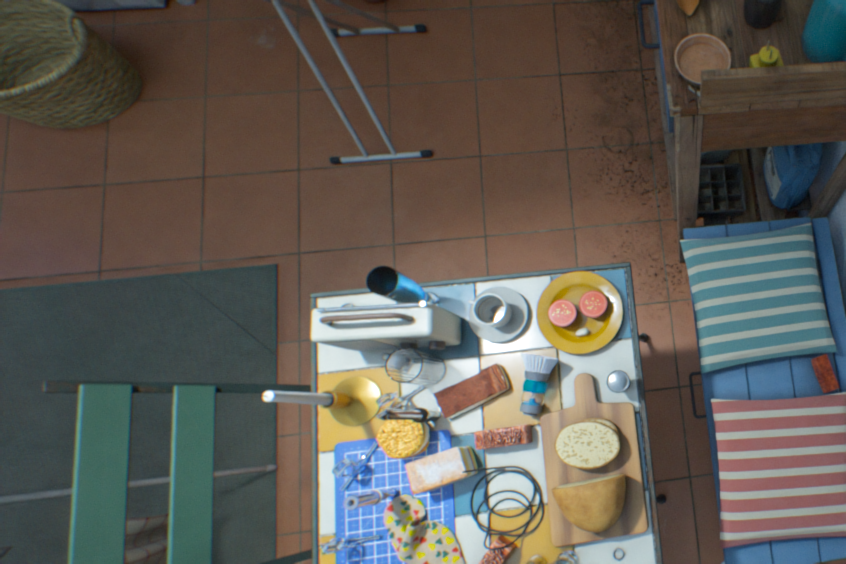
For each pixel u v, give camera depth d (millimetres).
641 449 934
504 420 924
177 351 1569
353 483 884
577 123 1801
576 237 1732
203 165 1674
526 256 1708
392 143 1736
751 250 1230
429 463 851
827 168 1458
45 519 1467
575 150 1784
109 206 1628
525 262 1704
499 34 1833
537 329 955
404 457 862
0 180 1615
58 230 1604
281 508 1524
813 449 1160
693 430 1657
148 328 1573
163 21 1743
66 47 1663
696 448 1648
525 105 1796
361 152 1722
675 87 884
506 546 858
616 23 1878
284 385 1097
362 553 867
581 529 849
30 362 1532
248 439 1544
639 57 1863
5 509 1463
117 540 821
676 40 899
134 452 1514
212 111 1705
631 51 1864
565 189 1757
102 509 811
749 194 1539
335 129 1728
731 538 1132
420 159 1734
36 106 1528
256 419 1555
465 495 898
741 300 1204
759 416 1169
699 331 1216
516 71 1815
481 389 906
